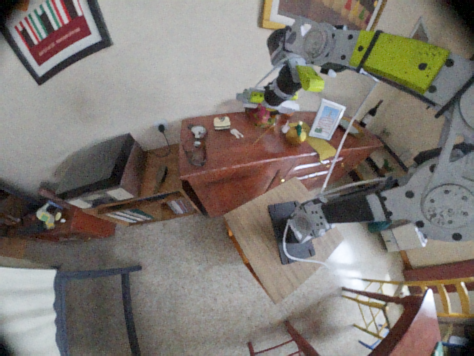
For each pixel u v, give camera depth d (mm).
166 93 498
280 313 711
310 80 139
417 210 55
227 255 985
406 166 801
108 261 823
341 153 640
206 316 695
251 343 563
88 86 299
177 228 1089
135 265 856
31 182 424
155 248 967
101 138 539
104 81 322
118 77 341
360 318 569
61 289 206
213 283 851
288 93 206
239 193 750
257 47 403
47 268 186
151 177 627
